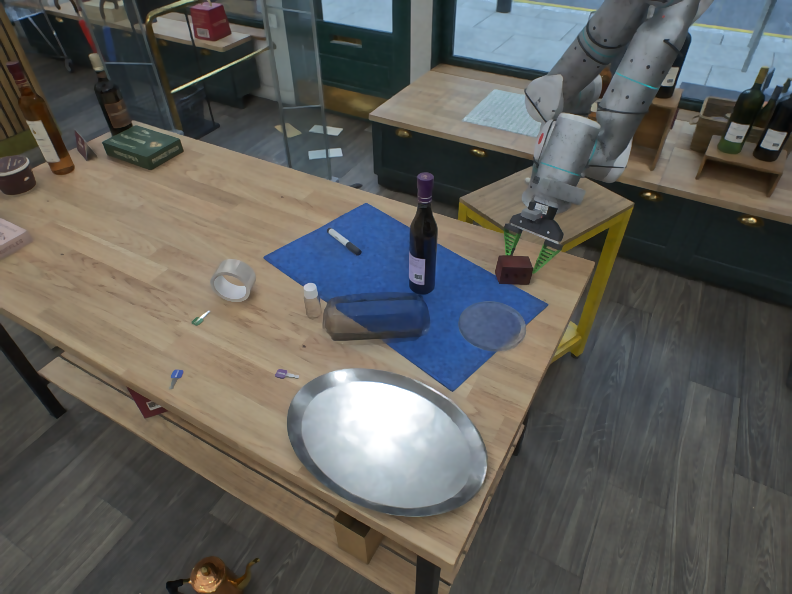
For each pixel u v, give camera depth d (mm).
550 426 2020
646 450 1942
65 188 1671
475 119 2858
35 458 1944
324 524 1547
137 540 1725
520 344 1177
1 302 1293
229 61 3845
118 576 1645
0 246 1401
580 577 1629
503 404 1062
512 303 1266
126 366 1143
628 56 1192
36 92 3577
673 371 2206
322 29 3633
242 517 1776
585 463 1907
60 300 1296
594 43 1267
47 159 1691
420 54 3381
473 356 1148
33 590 1618
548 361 1142
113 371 1135
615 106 1226
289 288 1319
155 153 1739
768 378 2174
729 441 1965
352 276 1344
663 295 2540
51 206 1597
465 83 3229
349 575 1640
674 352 2280
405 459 971
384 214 1542
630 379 2178
